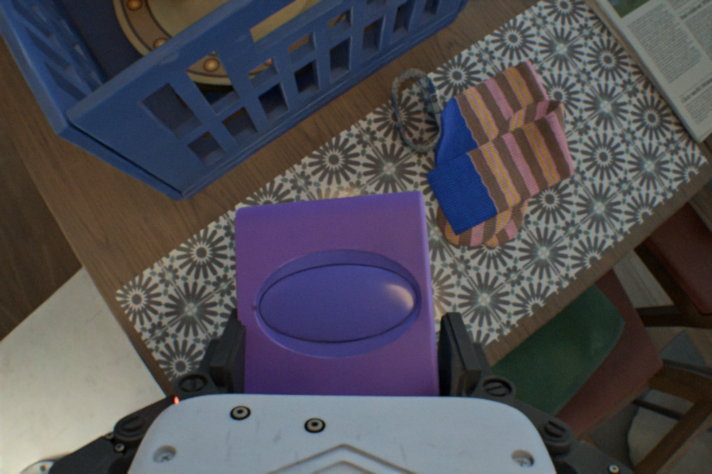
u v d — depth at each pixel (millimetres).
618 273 1258
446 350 184
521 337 488
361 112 510
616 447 1191
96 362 557
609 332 708
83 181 493
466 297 490
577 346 702
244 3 272
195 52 282
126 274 483
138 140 327
